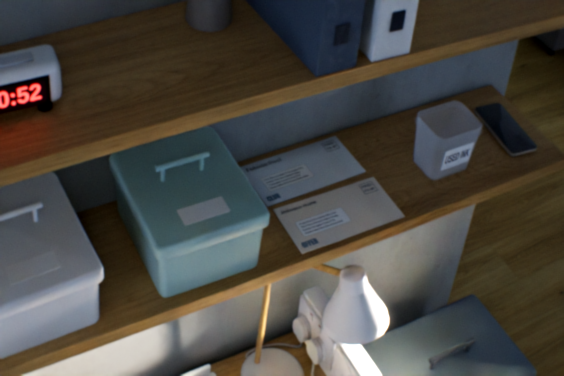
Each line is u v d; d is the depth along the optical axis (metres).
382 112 1.782
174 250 1.317
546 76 4.320
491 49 1.849
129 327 1.347
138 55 1.255
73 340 1.311
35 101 1.122
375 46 1.278
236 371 1.930
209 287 1.416
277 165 1.646
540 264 3.342
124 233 1.485
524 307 3.172
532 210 3.568
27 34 1.263
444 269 2.270
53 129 1.119
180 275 1.369
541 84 4.261
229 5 1.316
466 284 3.233
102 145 1.117
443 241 2.188
